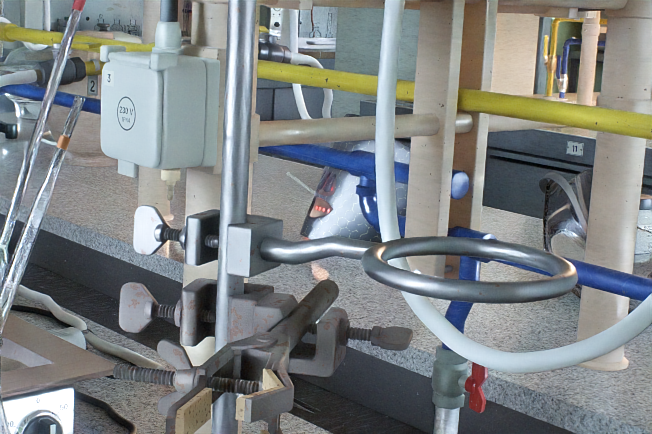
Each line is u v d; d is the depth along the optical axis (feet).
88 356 3.608
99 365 3.533
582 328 4.673
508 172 12.928
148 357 4.486
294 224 7.024
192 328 1.775
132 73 3.075
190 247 1.769
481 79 3.904
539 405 4.341
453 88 3.820
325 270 5.966
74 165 8.632
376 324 5.081
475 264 3.905
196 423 1.391
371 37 16.357
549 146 12.387
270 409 1.327
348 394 5.111
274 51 5.473
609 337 2.254
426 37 3.852
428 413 4.765
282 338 1.620
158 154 3.038
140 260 6.233
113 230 6.601
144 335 5.857
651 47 4.438
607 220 4.545
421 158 3.915
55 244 6.888
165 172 5.140
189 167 3.256
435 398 4.045
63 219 6.812
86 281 6.663
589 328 4.641
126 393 4.095
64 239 6.806
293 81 4.485
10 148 9.269
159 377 1.507
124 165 3.140
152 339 5.801
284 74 4.502
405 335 1.732
